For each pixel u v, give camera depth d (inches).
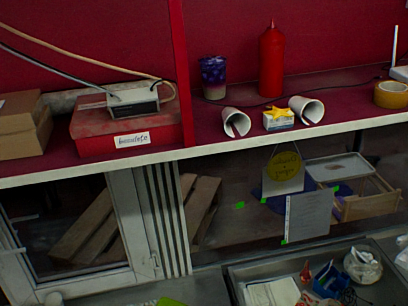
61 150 38.94
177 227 62.53
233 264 70.47
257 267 67.31
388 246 71.48
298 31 48.86
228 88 49.73
